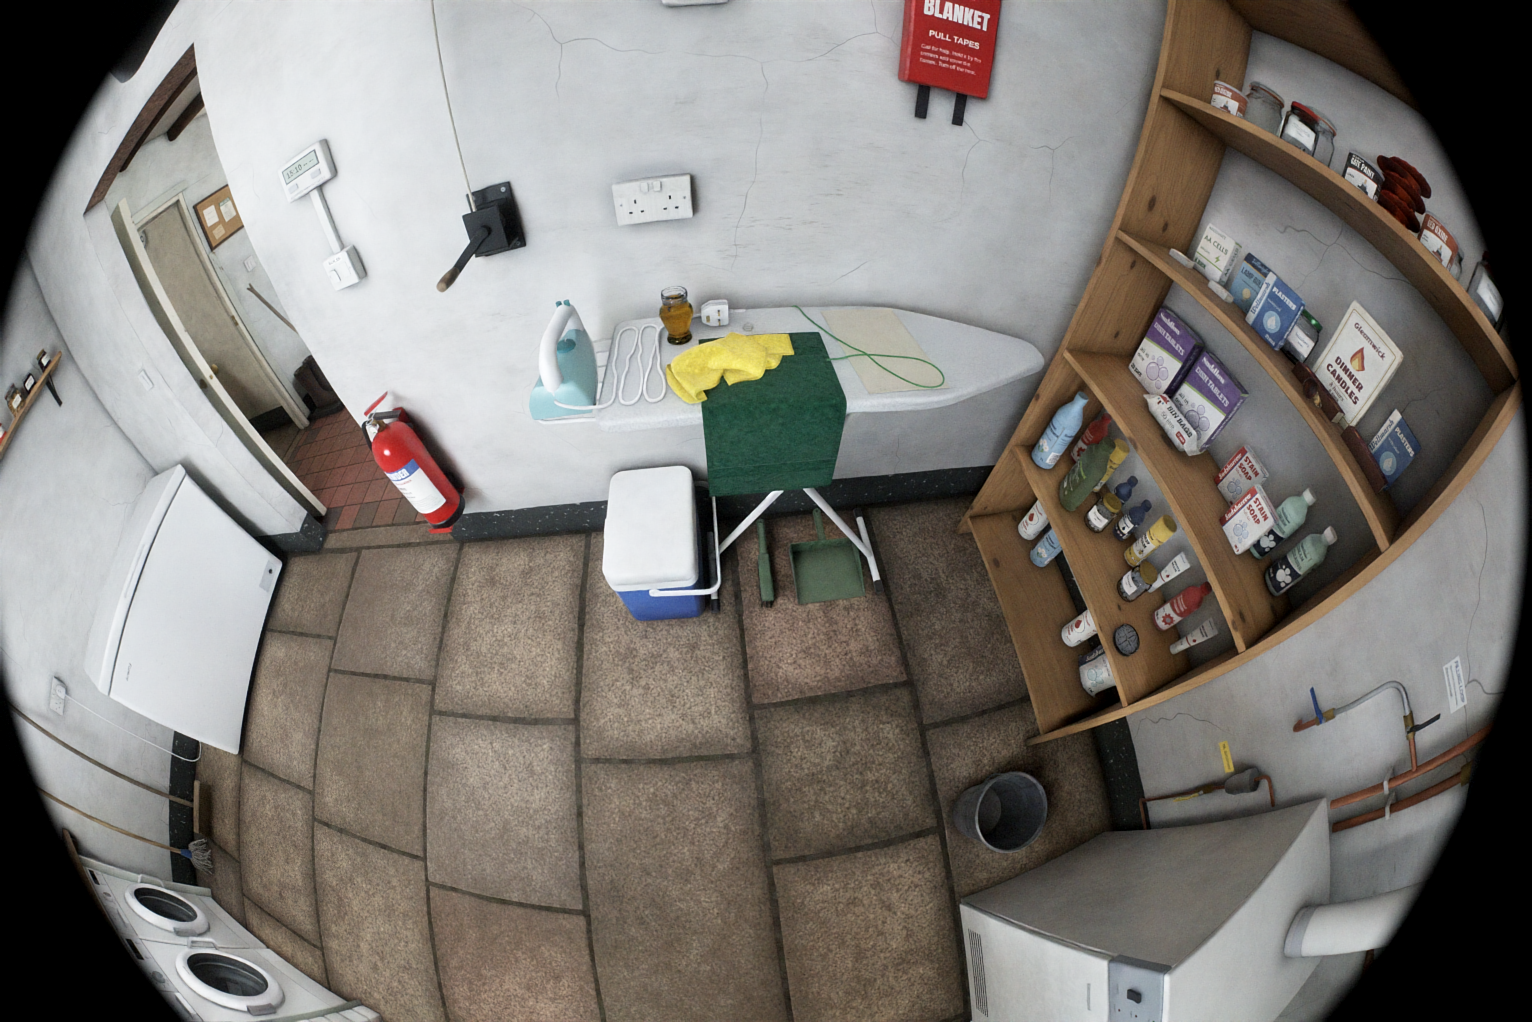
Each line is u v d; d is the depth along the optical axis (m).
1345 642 0.276
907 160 0.683
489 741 1.108
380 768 0.982
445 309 0.810
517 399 1.063
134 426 0.547
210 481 0.959
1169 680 0.718
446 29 0.332
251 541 1.177
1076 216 0.753
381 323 0.781
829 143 0.656
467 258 0.662
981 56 0.459
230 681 0.881
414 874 0.783
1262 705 0.473
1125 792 0.873
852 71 0.535
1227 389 0.559
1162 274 0.681
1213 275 0.518
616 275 0.842
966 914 0.734
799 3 0.424
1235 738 0.530
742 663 1.306
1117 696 1.006
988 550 1.393
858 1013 0.624
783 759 1.127
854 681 1.264
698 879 0.909
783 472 0.850
